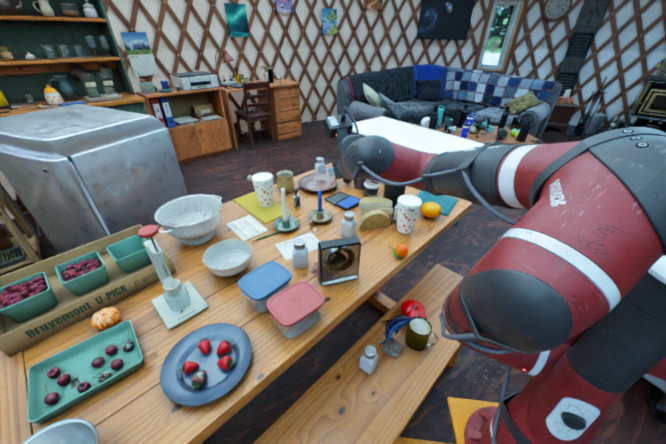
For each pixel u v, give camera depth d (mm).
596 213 241
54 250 2166
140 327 758
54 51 2307
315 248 1038
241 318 785
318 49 4740
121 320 775
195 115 3604
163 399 611
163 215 1040
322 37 4649
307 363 1453
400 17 4843
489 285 269
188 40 3572
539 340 253
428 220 1201
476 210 2717
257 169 3458
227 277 913
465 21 4877
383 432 822
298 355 722
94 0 2314
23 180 1533
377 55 5120
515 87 4266
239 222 1171
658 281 343
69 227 1632
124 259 879
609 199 241
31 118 1641
